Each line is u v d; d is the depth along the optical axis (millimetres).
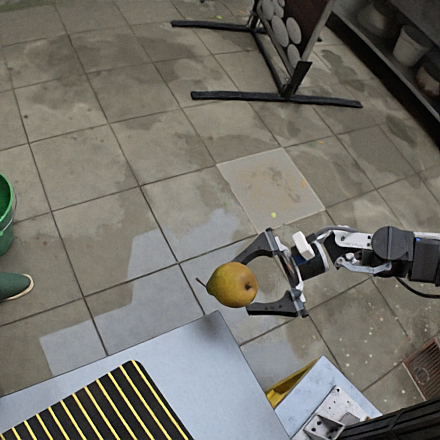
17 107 1923
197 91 2293
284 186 2073
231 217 1895
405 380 1669
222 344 780
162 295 1616
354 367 1650
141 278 1630
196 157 2031
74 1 2519
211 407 711
